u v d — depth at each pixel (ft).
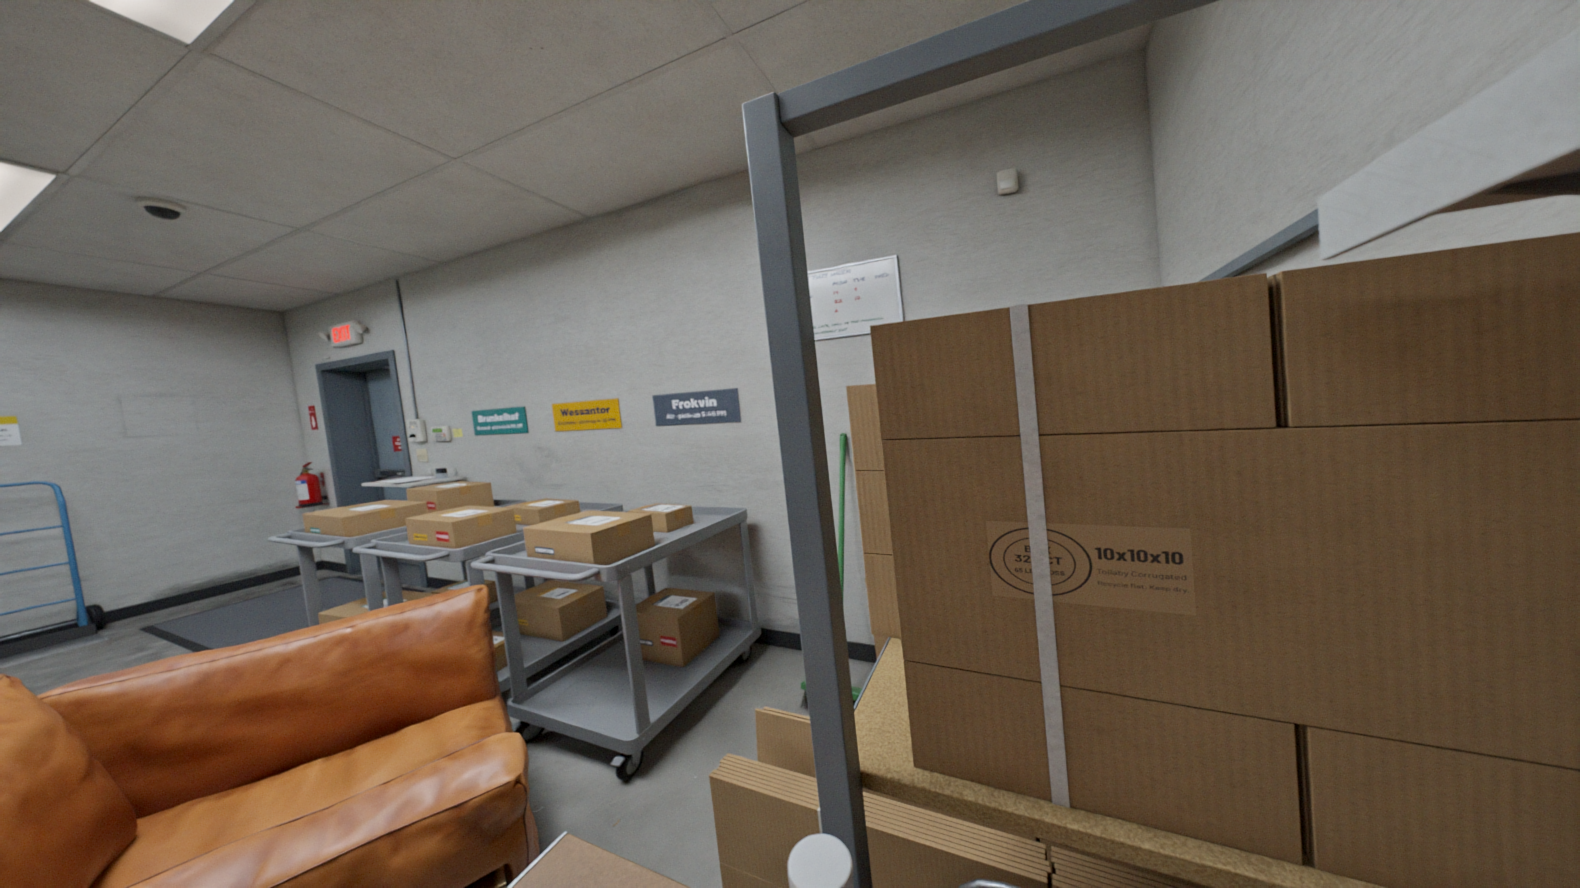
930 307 5.571
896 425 1.259
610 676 5.653
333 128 5.015
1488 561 0.845
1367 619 0.916
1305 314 0.915
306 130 5.021
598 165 6.051
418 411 9.976
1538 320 0.798
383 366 11.388
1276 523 0.959
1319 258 2.346
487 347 8.889
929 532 1.247
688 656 5.850
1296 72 2.397
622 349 7.549
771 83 4.731
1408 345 0.862
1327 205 0.619
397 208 6.879
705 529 5.574
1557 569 0.813
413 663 3.902
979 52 0.971
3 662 7.831
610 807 4.164
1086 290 4.922
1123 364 1.042
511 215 7.330
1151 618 1.061
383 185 6.222
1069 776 1.160
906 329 1.226
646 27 3.964
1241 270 2.964
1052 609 1.139
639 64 4.372
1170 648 1.051
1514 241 0.801
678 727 5.183
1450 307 0.837
